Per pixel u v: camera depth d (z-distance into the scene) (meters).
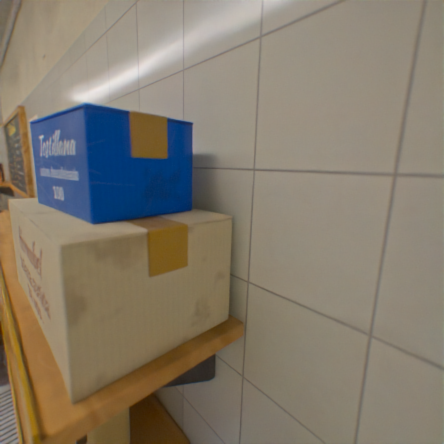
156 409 0.569
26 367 0.271
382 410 0.241
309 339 0.289
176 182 0.336
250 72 0.309
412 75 0.199
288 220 0.293
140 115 0.282
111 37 0.574
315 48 0.250
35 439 0.199
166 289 0.278
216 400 0.432
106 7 0.575
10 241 0.694
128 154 0.281
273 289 0.319
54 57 0.957
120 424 0.465
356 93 0.228
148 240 0.253
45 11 0.968
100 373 0.242
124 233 0.239
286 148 0.285
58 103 0.960
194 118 0.395
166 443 0.501
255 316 0.346
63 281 0.208
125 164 0.280
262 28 0.291
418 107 0.198
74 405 0.230
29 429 0.204
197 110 0.388
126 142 0.278
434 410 0.212
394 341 0.227
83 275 0.217
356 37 0.224
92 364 0.235
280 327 0.318
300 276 0.289
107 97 0.626
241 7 0.309
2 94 2.312
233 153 0.344
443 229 0.195
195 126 0.395
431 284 0.204
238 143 0.335
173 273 0.281
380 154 0.220
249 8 0.301
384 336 0.233
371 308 0.238
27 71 1.360
